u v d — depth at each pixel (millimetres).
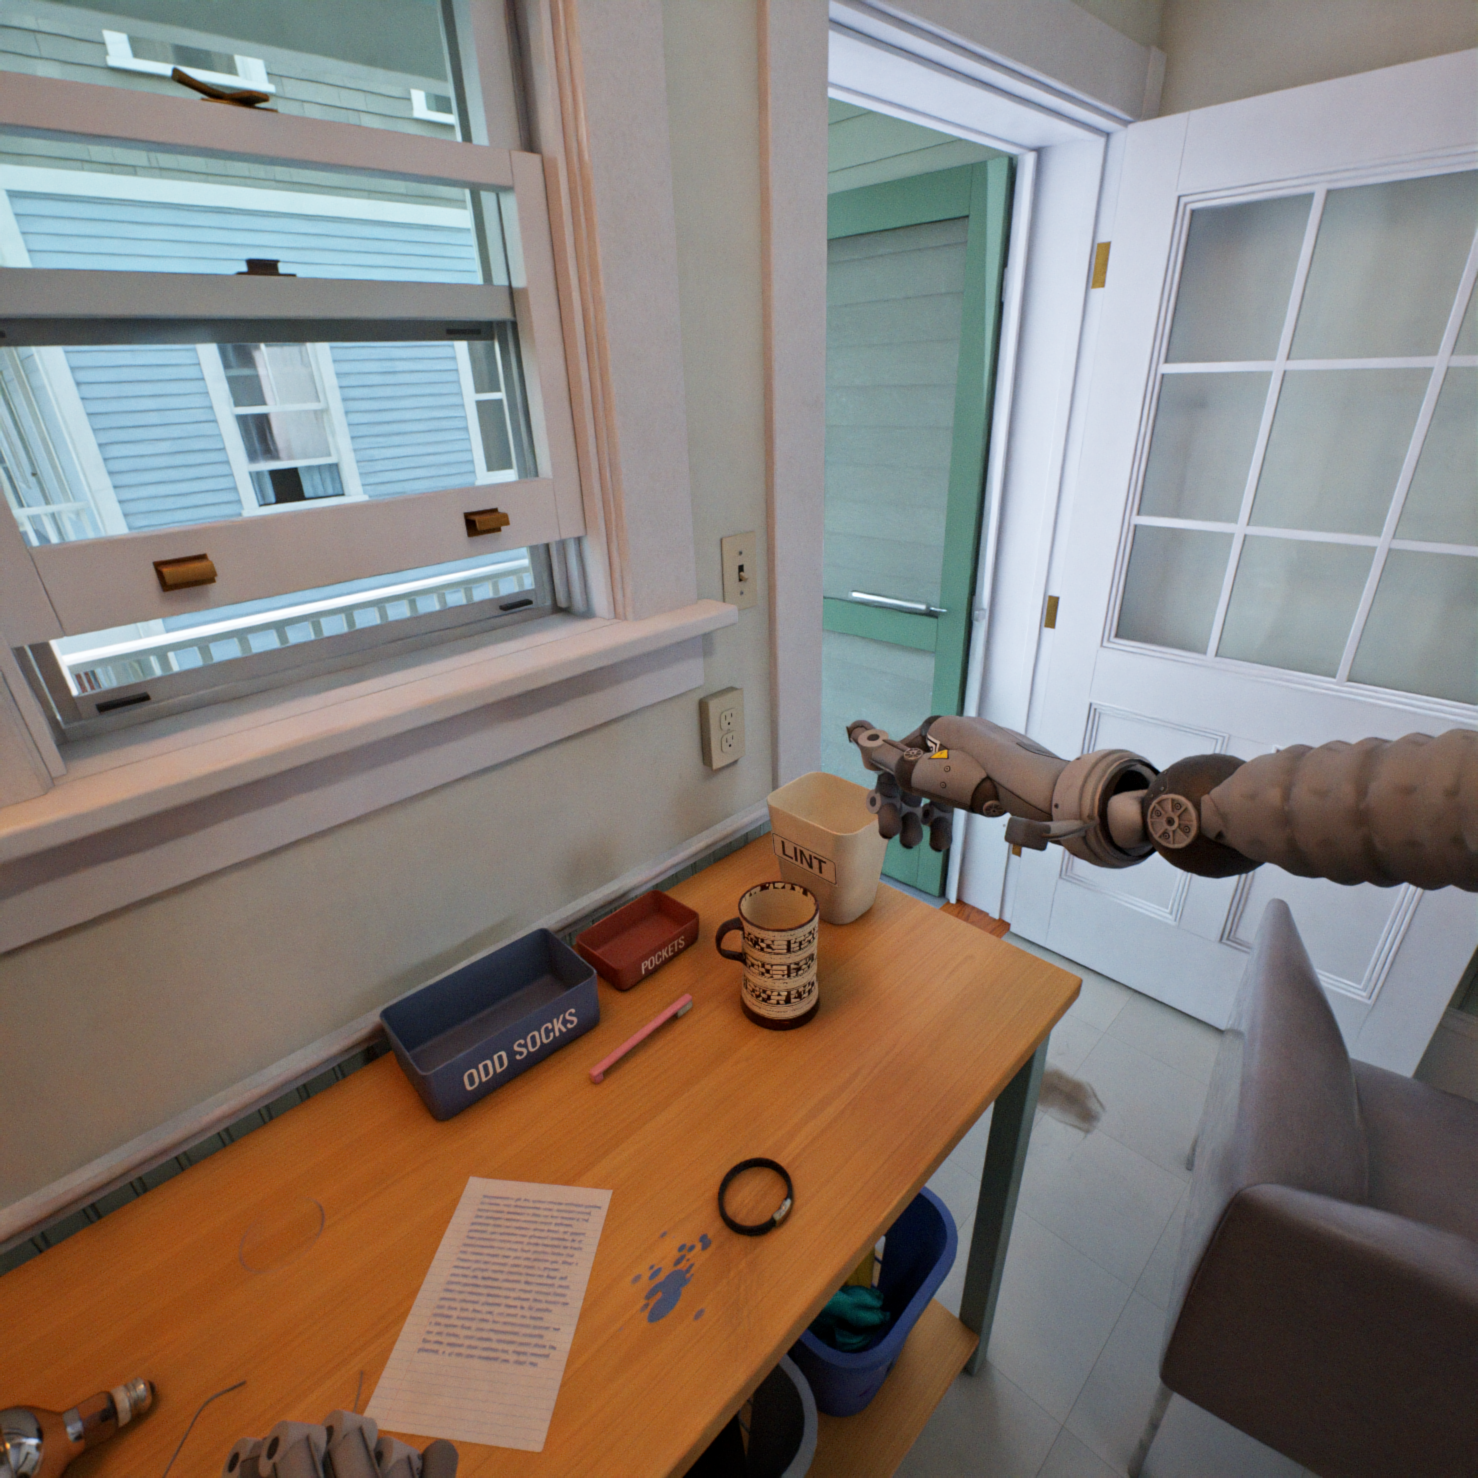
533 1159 793
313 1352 639
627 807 1135
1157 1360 1375
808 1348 1043
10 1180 714
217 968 792
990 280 1816
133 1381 602
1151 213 1553
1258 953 1298
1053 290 1772
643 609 1025
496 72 808
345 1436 481
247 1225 740
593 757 1063
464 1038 941
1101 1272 1514
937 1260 1186
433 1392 610
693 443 1027
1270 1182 925
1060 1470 1242
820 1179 761
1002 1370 1372
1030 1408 1320
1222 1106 1161
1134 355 1660
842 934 1092
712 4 864
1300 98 1344
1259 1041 1107
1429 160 1262
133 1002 745
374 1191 768
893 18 1055
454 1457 521
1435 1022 1674
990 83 1288
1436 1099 1279
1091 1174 1700
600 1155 795
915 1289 1264
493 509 904
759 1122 822
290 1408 603
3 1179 710
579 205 827
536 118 829
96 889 682
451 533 879
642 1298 668
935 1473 1246
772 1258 694
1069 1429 1290
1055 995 970
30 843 598
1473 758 358
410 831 901
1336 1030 1185
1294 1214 885
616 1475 559
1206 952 1993
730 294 998
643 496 973
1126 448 1733
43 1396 615
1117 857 554
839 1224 720
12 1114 700
